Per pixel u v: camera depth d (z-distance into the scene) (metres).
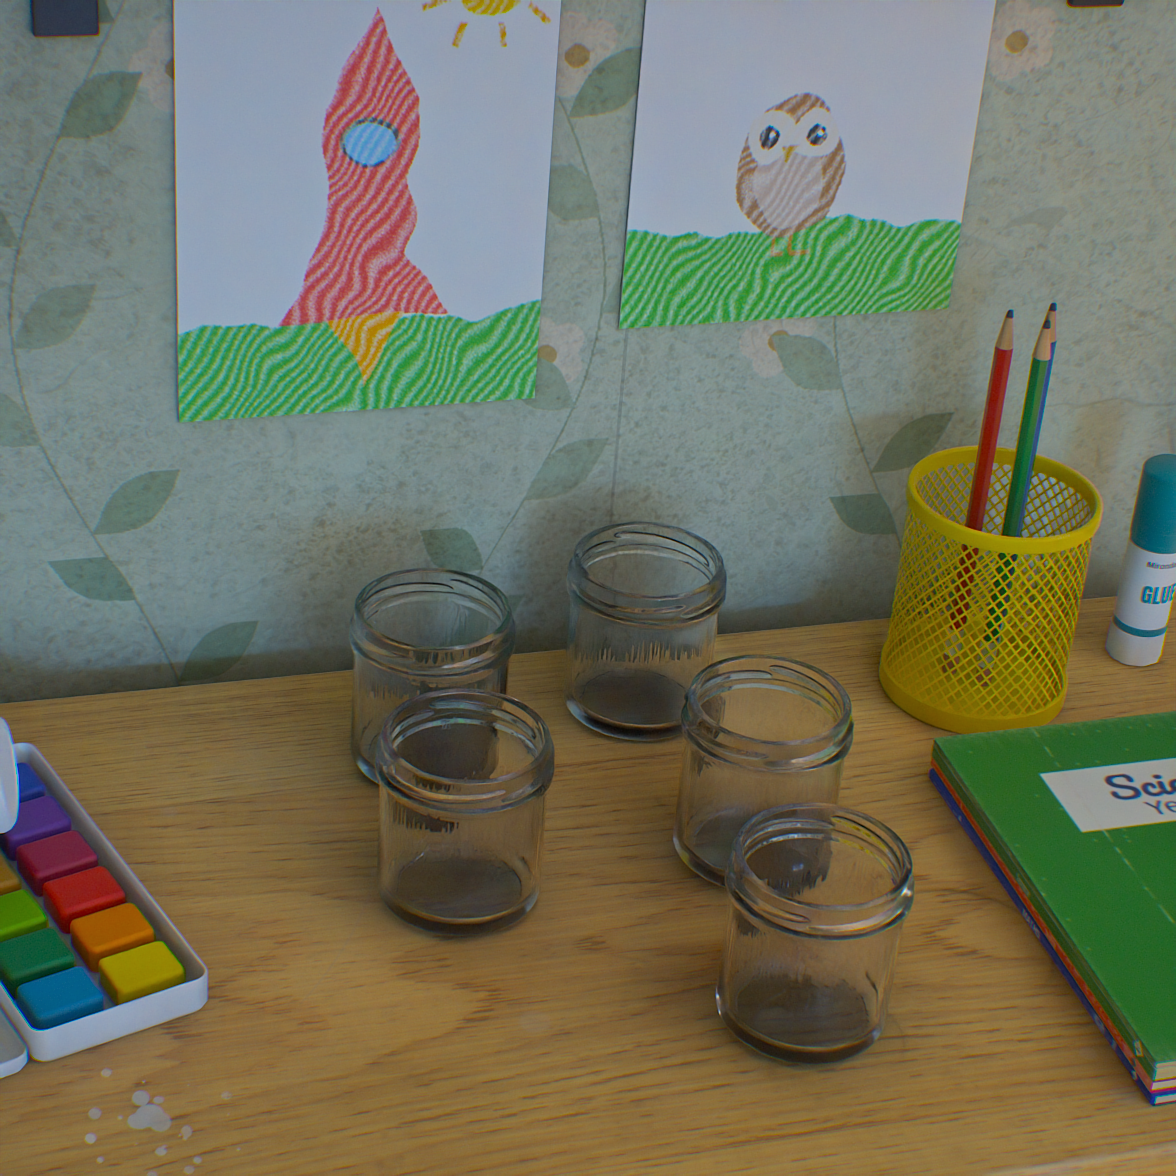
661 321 1.108
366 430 1.098
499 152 1.046
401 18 1.005
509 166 1.050
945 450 1.133
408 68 1.016
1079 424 1.201
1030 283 1.152
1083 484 1.118
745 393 1.141
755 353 1.131
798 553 1.195
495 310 1.083
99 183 1.008
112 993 0.930
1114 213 1.145
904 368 1.157
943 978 0.983
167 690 1.109
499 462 1.124
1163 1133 0.919
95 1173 0.866
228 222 1.029
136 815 1.033
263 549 1.114
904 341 1.150
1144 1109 0.929
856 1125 0.911
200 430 1.076
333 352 1.072
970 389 1.173
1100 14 1.091
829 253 1.113
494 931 0.988
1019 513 1.104
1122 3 1.086
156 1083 0.904
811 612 1.215
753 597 1.201
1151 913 0.995
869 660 1.168
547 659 1.150
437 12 1.007
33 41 0.971
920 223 1.118
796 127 1.077
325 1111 0.898
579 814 1.054
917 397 1.167
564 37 1.030
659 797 1.068
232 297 1.046
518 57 1.027
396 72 1.016
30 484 1.067
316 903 0.994
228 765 1.066
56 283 1.024
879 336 1.145
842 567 1.206
